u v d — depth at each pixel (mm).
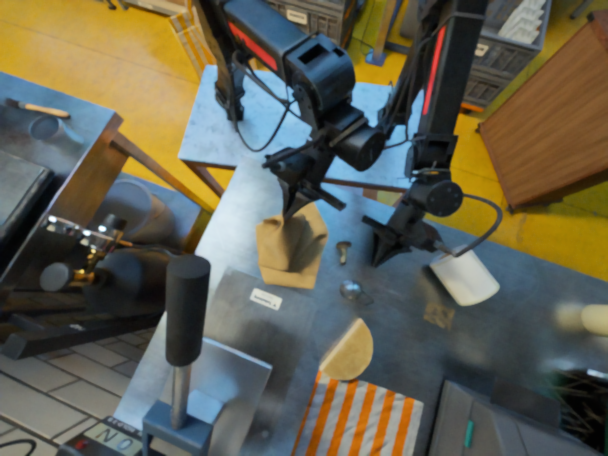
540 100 1227
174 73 1828
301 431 494
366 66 1837
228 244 591
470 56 363
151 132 1704
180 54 1872
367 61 1841
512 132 1406
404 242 497
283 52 297
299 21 1531
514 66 1312
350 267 576
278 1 1472
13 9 1993
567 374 519
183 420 262
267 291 551
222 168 772
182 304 172
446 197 389
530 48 1202
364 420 499
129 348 848
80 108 688
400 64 1840
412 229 426
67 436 455
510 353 529
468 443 394
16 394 501
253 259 581
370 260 580
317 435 493
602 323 506
